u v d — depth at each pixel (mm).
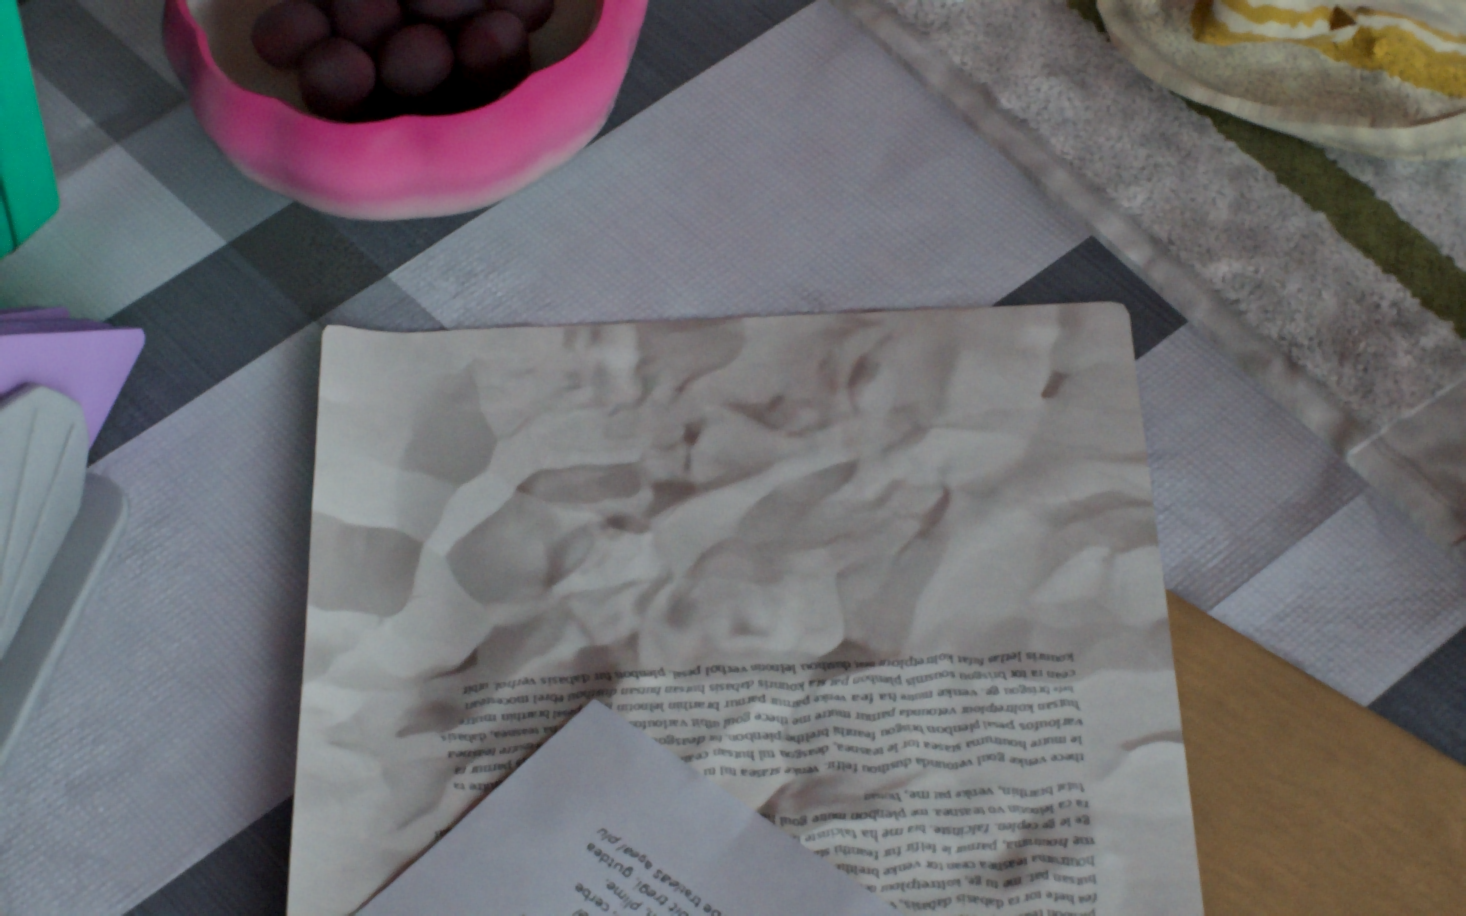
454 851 937
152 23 1135
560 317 1054
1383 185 1067
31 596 989
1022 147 1082
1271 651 966
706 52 1117
